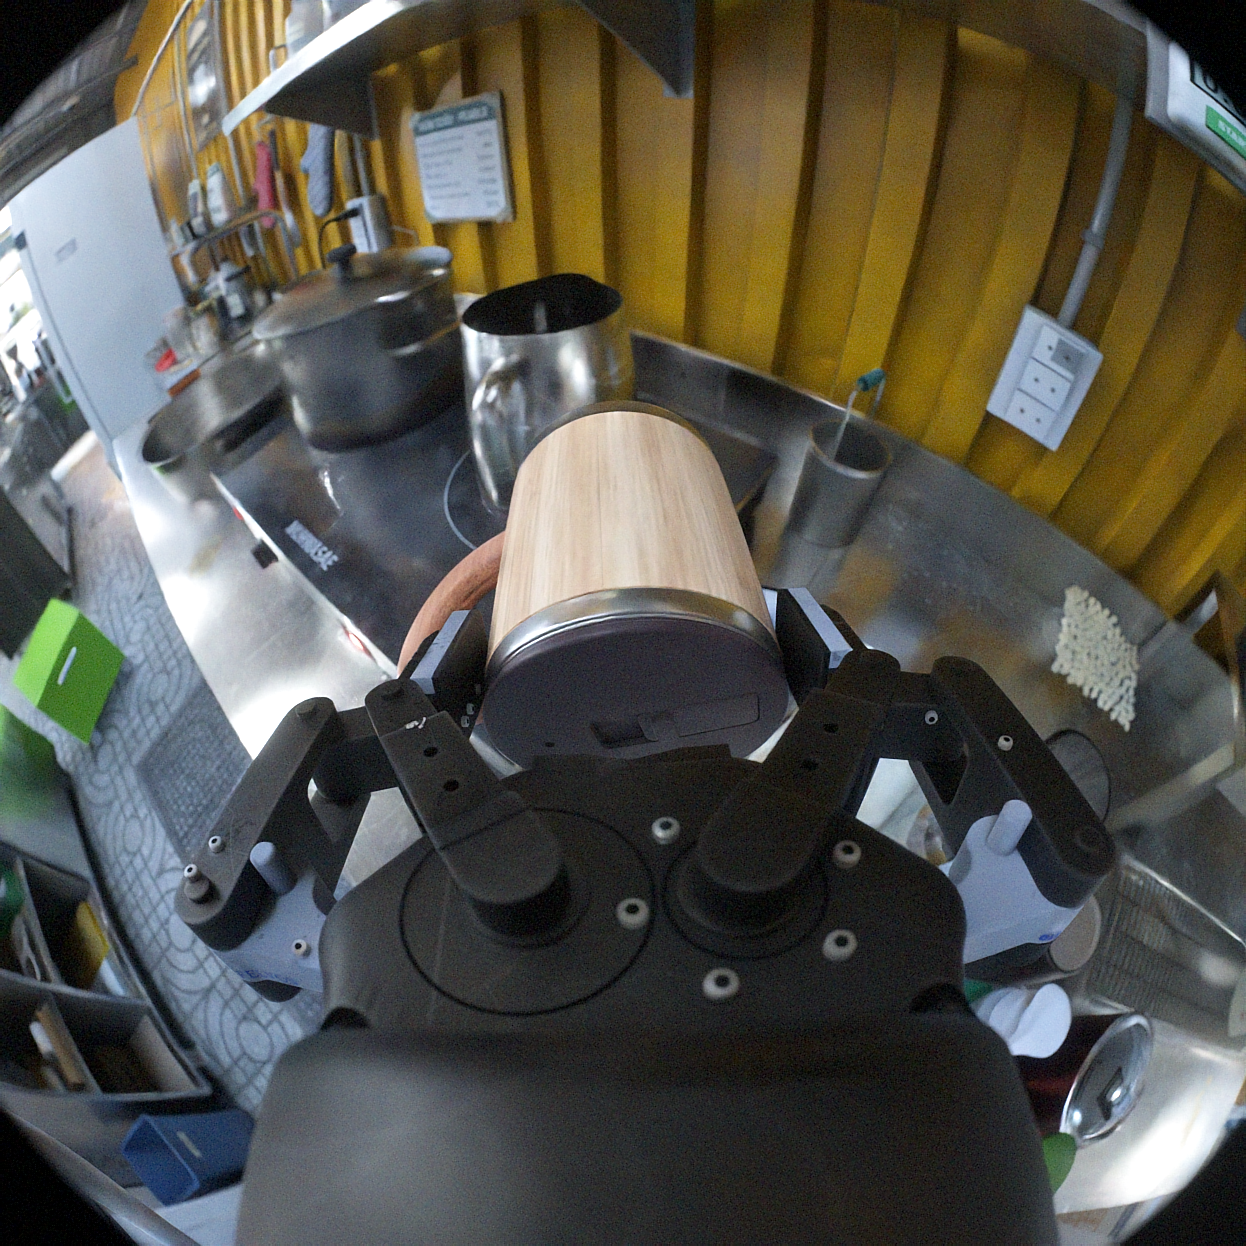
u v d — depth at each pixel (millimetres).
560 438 162
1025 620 462
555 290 377
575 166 475
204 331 917
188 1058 621
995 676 425
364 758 94
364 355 416
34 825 659
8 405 1506
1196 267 148
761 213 418
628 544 119
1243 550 248
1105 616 362
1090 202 199
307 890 61
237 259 1171
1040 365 319
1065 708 400
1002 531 471
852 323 457
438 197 603
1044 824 52
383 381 449
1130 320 241
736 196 433
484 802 63
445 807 63
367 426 479
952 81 193
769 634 123
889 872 54
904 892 50
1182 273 167
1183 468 278
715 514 140
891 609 470
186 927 899
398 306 402
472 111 445
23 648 1397
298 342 380
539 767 80
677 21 252
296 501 462
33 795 733
